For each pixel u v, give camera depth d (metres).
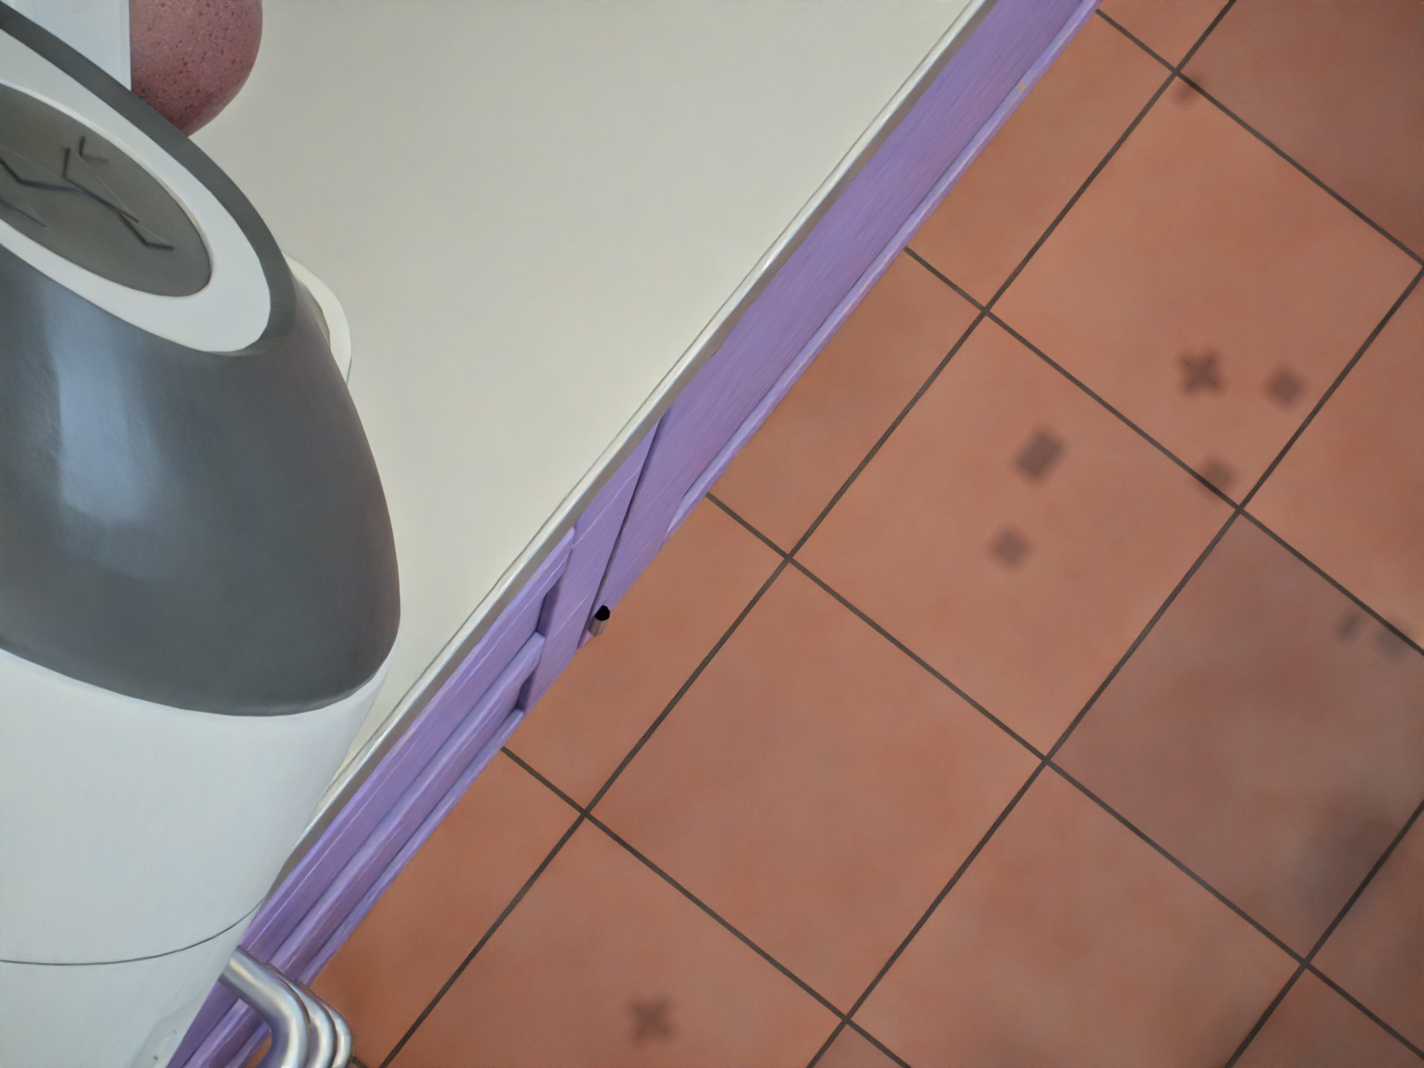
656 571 1.616
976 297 1.649
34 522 0.275
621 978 1.586
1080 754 1.619
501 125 0.717
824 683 1.614
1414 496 1.651
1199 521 1.640
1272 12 1.683
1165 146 1.668
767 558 1.621
